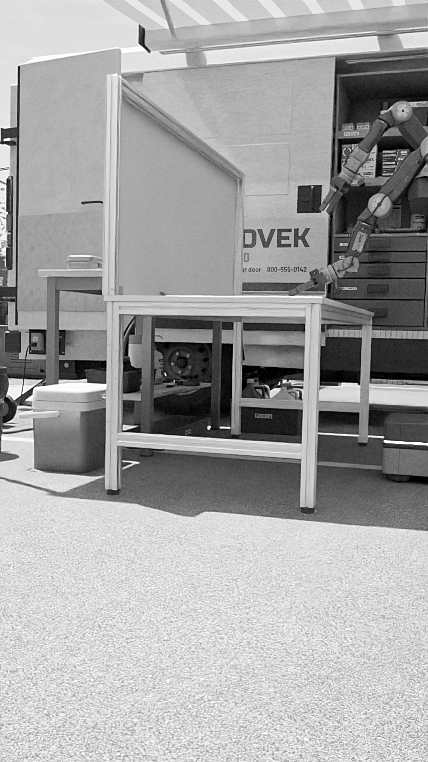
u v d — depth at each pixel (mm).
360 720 1164
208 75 4957
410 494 2843
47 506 2524
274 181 4801
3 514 2402
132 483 2935
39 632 1476
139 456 3566
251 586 1774
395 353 4702
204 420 4380
